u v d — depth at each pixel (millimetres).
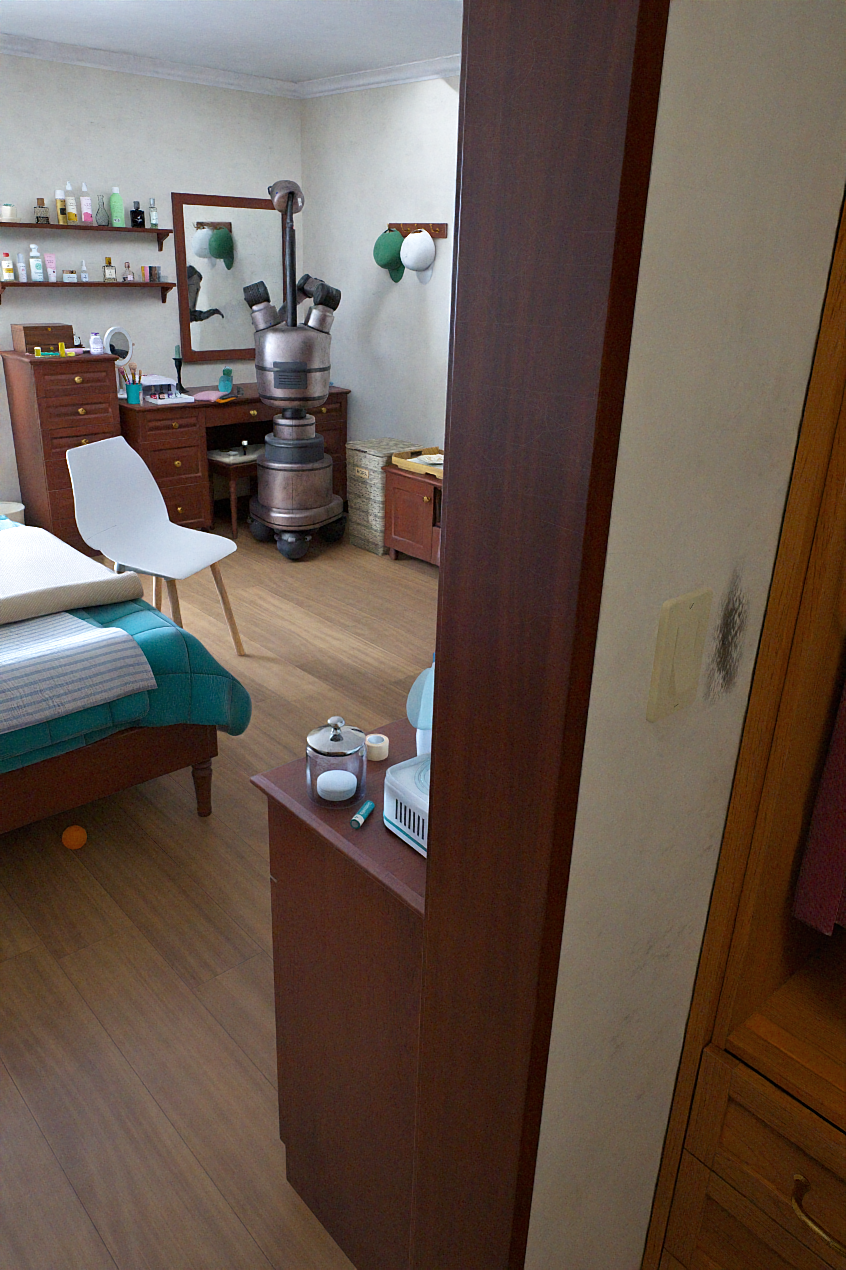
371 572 4656
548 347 660
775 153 687
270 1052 1872
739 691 931
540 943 821
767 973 1126
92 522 3280
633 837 874
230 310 5228
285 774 1322
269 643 3787
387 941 1173
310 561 4786
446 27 3665
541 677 742
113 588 2595
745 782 971
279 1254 1498
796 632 909
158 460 4686
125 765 2364
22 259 4379
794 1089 1040
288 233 4367
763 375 773
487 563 759
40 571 2752
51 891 2310
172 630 2439
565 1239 1072
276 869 1363
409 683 3482
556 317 648
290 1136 1559
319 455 4750
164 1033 1908
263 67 4633
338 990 1304
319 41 3998
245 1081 1805
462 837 871
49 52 4227
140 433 4576
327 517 4822
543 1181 980
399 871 1125
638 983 987
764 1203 1087
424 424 4983
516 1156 926
